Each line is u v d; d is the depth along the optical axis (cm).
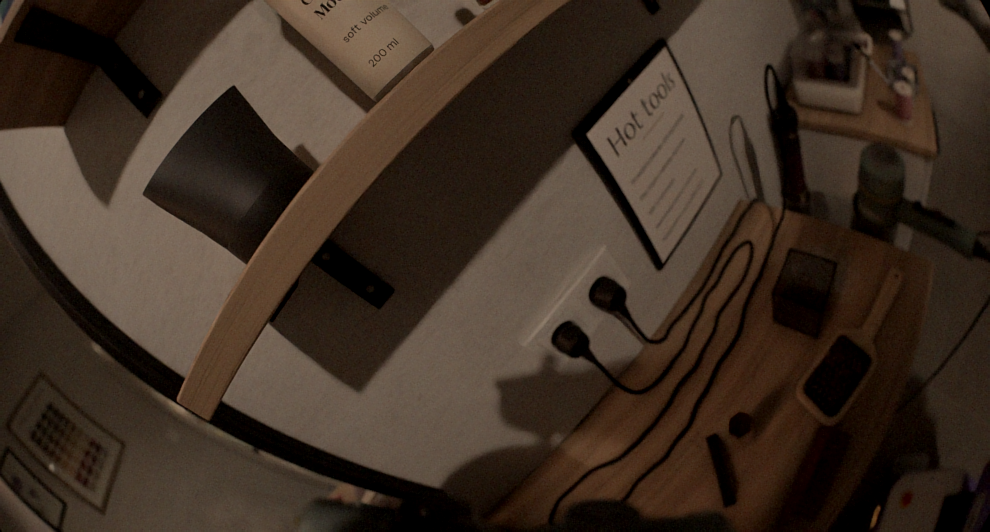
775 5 46.4
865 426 20.2
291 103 22.5
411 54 16.4
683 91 37.9
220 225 14.1
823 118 39.3
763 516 24.1
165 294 21.5
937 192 50.5
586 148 34.1
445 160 29.6
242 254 15.3
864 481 42.6
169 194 12.9
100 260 17.1
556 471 47.6
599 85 33.7
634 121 35.7
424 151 28.6
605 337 46.6
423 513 5.6
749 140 50.8
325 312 29.1
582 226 38.5
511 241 35.1
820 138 42.4
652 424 42.1
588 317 42.0
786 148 38.0
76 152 12.9
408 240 30.5
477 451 43.3
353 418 33.6
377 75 16.6
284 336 27.9
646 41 34.5
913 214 21.2
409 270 31.4
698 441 36.5
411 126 13.2
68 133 11.7
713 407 37.9
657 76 35.3
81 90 11.0
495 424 42.8
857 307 28.3
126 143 16.1
